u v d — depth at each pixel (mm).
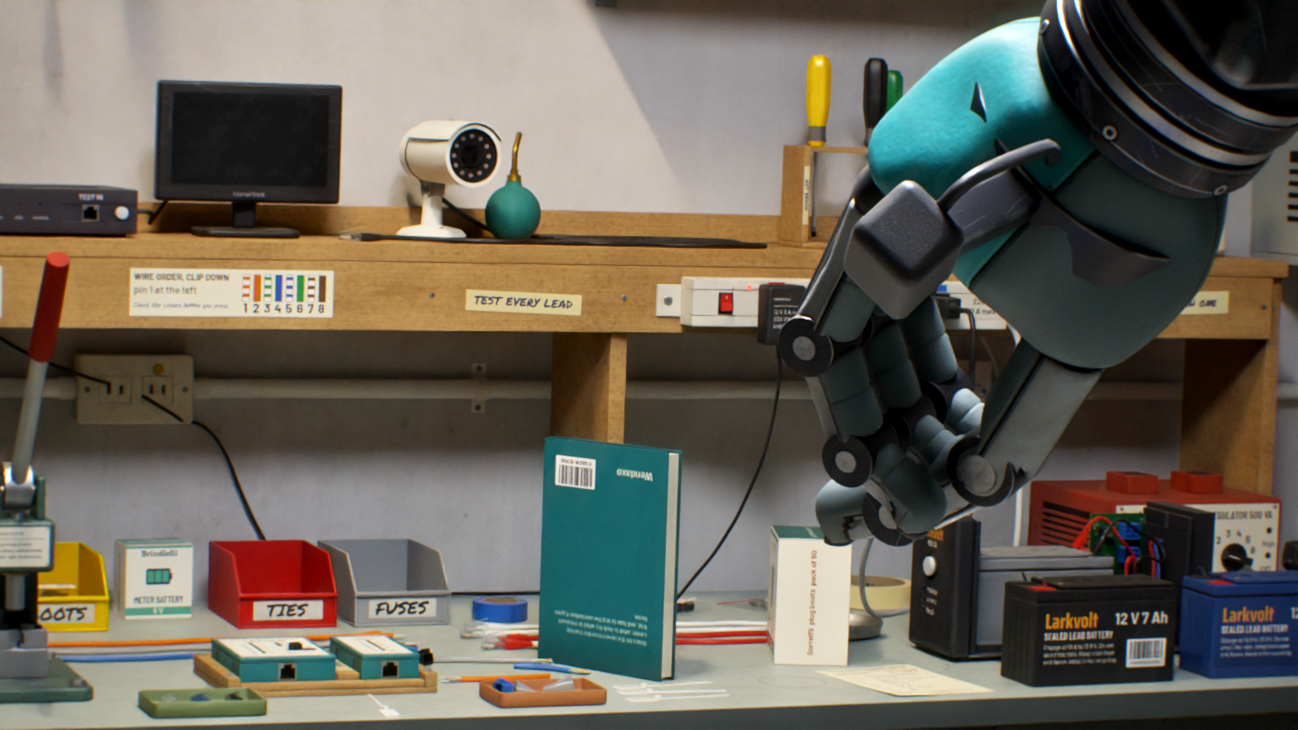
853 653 3211
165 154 3213
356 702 2853
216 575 3307
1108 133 702
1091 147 710
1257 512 3522
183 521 3391
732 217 3527
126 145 3334
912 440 785
